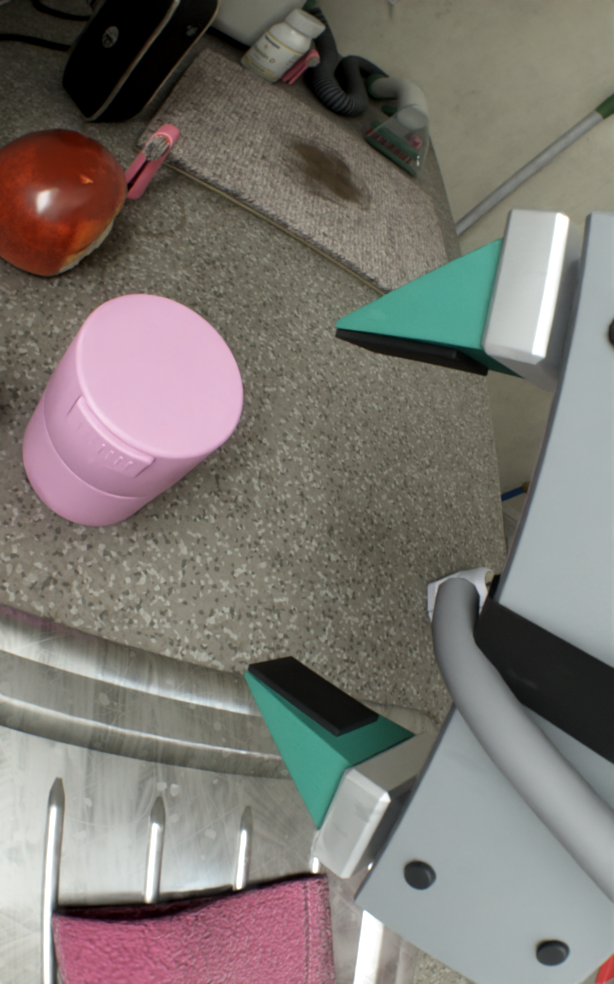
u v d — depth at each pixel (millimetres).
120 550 233
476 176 936
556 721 64
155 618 232
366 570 323
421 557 359
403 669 315
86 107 295
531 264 80
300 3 431
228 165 366
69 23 331
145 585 235
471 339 92
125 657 213
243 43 484
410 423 404
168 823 202
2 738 175
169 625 235
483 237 1070
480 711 68
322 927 213
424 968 239
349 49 725
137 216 304
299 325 362
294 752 117
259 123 422
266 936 194
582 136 789
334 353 375
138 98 299
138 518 243
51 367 238
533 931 63
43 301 245
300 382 342
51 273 244
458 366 108
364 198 484
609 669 59
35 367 233
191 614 244
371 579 323
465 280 93
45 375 235
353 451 351
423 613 342
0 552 198
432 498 389
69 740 191
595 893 57
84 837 178
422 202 583
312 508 312
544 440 75
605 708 58
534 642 70
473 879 73
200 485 271
